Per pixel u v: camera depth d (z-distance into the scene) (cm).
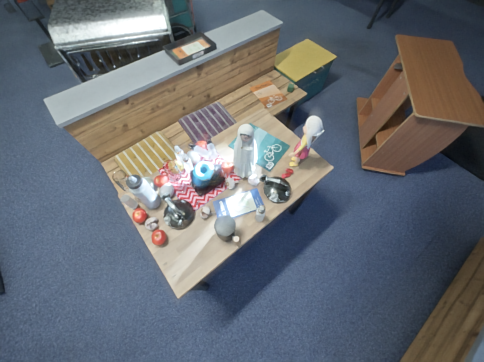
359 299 147.4
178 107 155.9
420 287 151.5
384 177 194.4
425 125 142.0
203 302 145.3
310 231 169.7
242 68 170.2
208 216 98.3
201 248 91.4
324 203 181.4
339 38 302.8
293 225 171.8
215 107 165.3
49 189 184.1
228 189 105.0
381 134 180.7
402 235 169.1
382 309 144.7
